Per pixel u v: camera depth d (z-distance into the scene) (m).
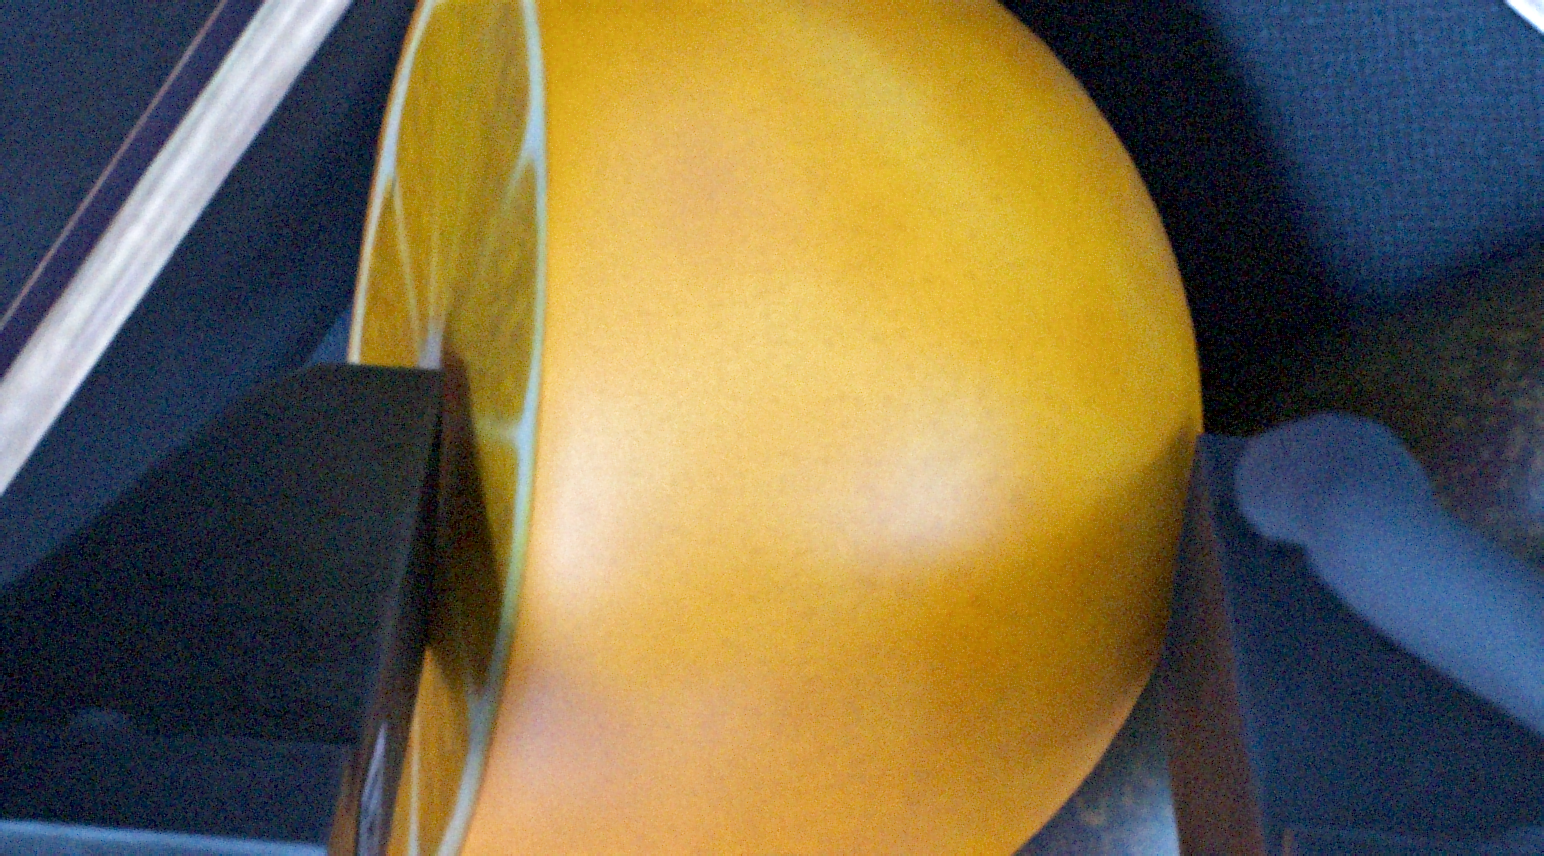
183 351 0.408
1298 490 0.177
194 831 0.258
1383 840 0.269
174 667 0.289
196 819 0.259
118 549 0.304
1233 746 0.299
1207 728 0.314
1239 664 0.302
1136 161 0.420
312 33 0.363
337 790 0.264
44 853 0.258
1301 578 0.316
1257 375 0.387
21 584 0.298
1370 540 0.169
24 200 0.367
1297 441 0.183
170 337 0.399
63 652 0.289
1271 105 0.413
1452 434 0.365
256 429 0.323
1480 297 0.374
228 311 0.412
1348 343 0.381
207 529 0.307
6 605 0.295
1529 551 0.361
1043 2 0.419
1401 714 0.298
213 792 0.262
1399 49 0.406
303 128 0.379
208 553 0.304
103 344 0.382
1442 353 0.371
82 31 0.349
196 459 0.318
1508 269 0.377
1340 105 0.410
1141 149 0.420
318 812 0.261
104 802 0.260
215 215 0.376
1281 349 0.421
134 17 0.354
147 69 0.364
